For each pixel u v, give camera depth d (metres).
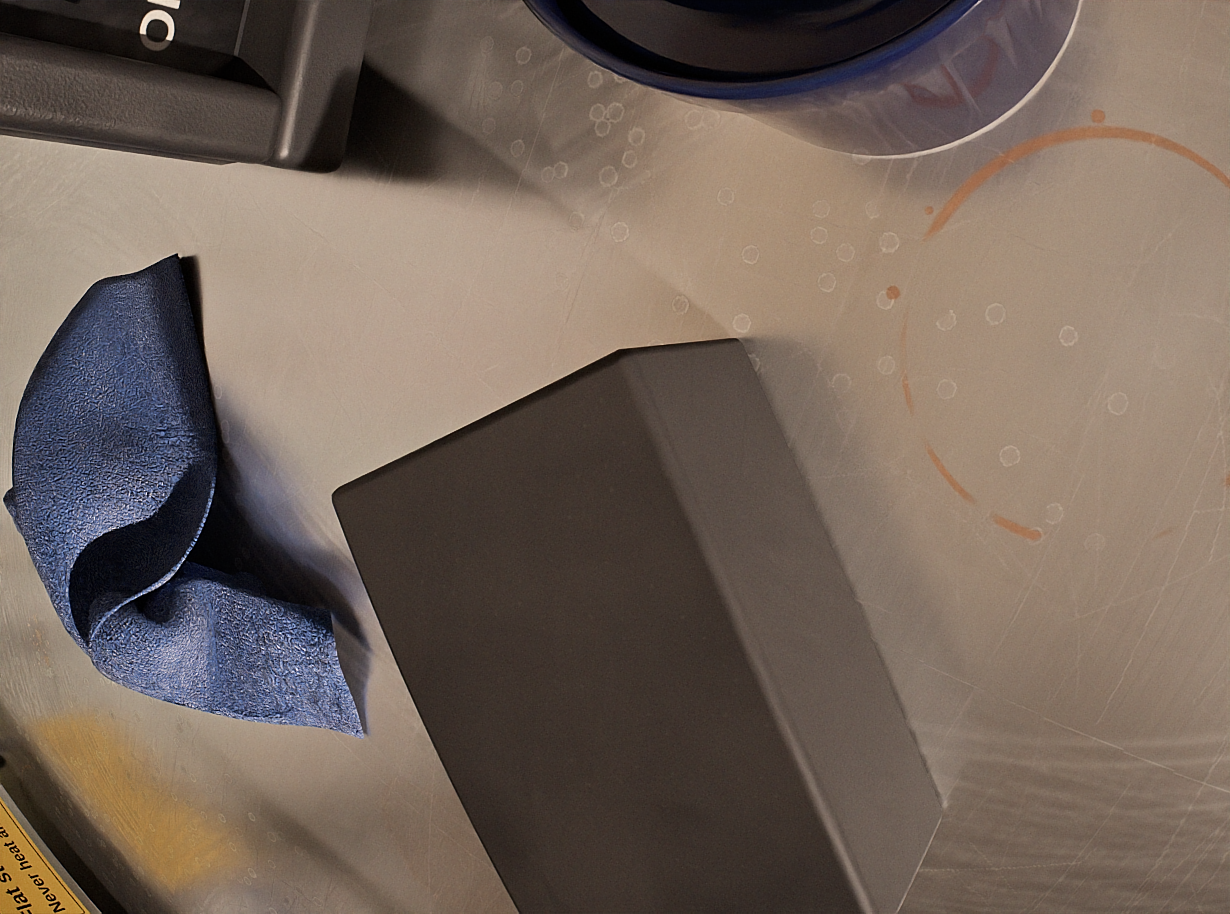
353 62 0.276
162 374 0.342
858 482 0.215
